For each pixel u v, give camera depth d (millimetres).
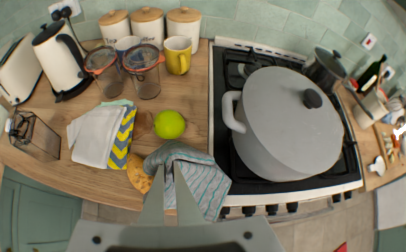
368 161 386
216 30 563
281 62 589
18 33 415
